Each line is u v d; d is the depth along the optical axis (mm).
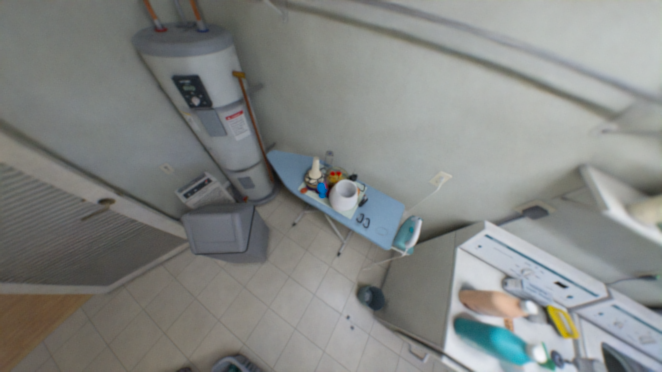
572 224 696
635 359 655
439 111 688
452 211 1039
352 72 764
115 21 705
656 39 308
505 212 844
